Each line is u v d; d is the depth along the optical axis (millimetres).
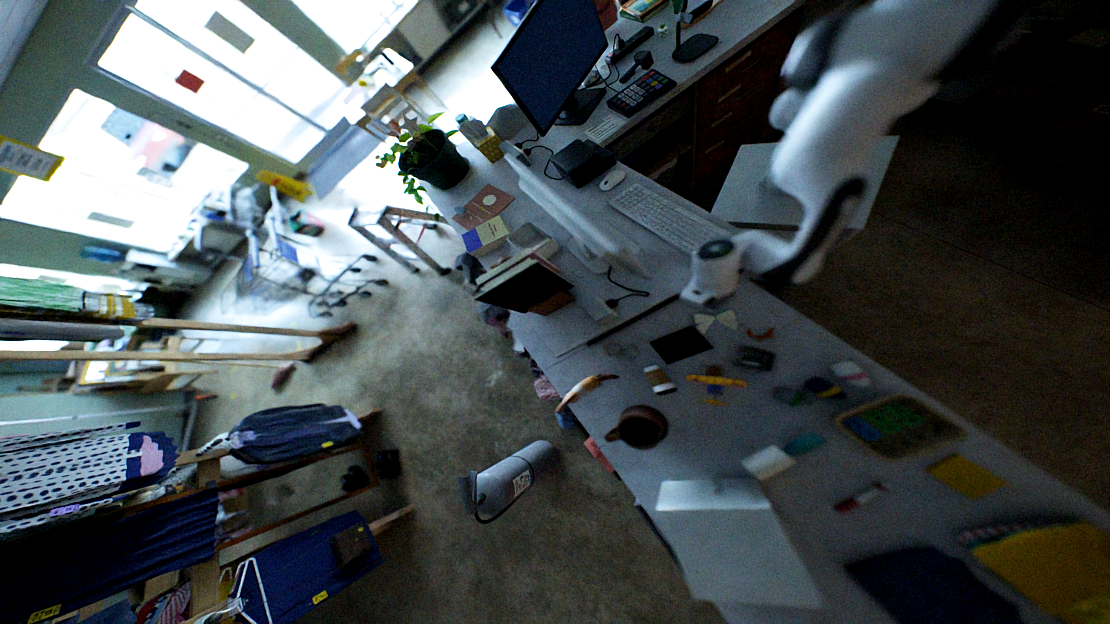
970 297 1228
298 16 3449
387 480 2271
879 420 671
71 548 1223
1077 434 1021
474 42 3793
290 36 3558
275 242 2208
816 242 493
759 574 572
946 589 560
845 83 375
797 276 541
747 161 1010
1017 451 1064
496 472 1336
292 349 3468
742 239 588
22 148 2525
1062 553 504
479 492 1278
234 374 3922
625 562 1467
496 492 1255
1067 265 1142
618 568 1472
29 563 1138
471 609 1718
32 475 1201
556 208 759
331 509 2434
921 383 1215
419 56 4118
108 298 1822
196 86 3645
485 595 1707
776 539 576
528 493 1775
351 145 4511
